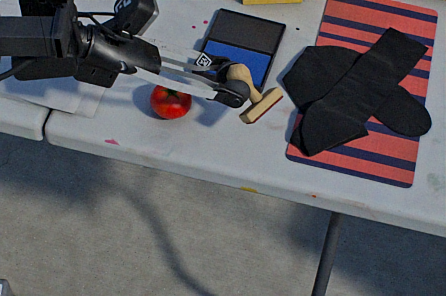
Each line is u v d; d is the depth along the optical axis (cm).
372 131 117.3
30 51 85.6
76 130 115.9
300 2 132.1
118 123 116.8
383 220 112.6
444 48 127.7
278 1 131.5
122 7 97.7
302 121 116.2
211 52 123.4
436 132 118.0
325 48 125.6
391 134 117.1
